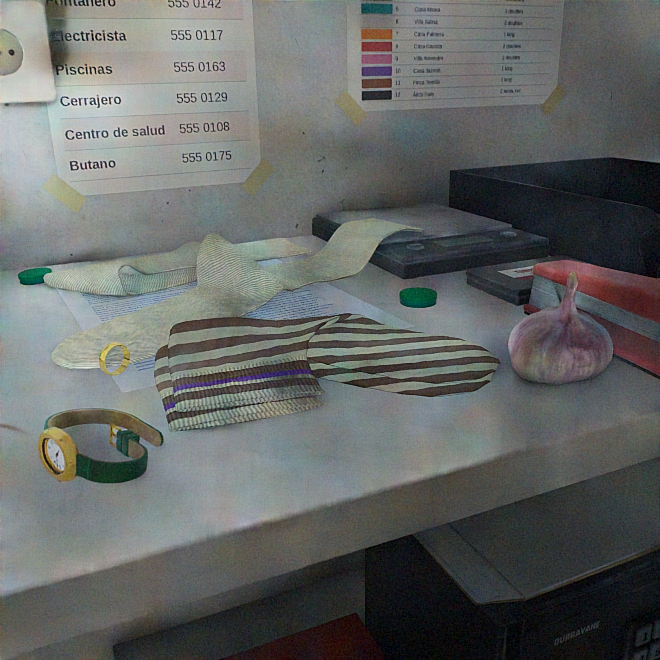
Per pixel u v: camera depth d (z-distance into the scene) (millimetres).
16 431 354
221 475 310
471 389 384
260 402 372
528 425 348
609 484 722
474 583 588
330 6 718
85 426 358
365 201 806
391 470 311
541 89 855
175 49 669
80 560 257
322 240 759
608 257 601
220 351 434
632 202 876
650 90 928
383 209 776
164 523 277
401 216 735
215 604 904
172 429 348
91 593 255
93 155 669
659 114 948
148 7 647
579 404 368
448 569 607
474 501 322
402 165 811
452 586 616
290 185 762
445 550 630
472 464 315
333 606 913
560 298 475
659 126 954
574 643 606
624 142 938
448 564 612
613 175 898
